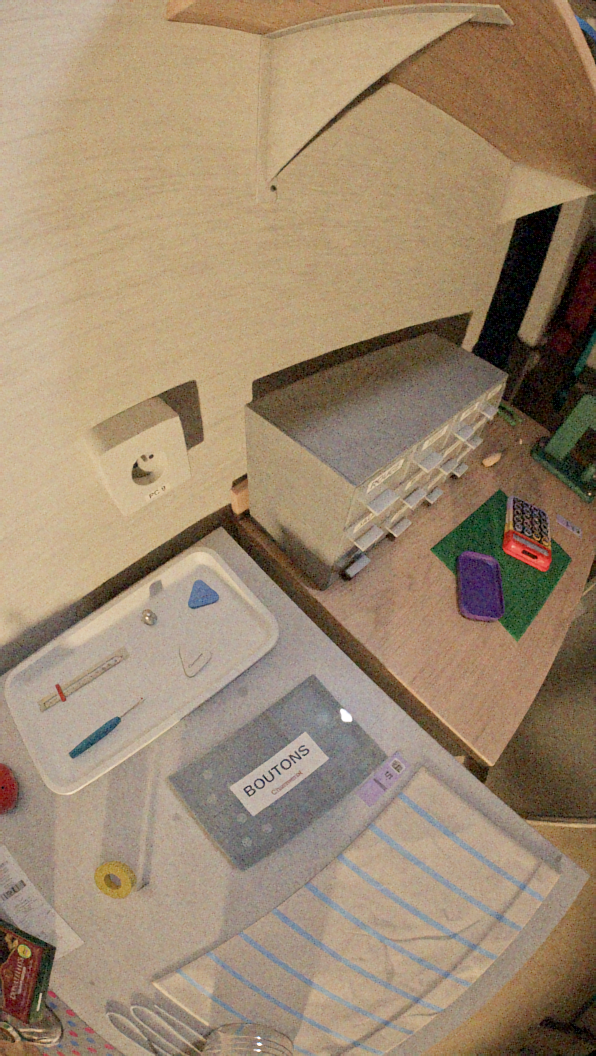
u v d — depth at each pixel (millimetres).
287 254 309
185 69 107
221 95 140
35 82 61
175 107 133
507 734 358
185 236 231
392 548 526
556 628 446
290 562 506
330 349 464
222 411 410
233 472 502
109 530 400
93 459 301
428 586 489
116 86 96
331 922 226
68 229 166
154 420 305
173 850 275
